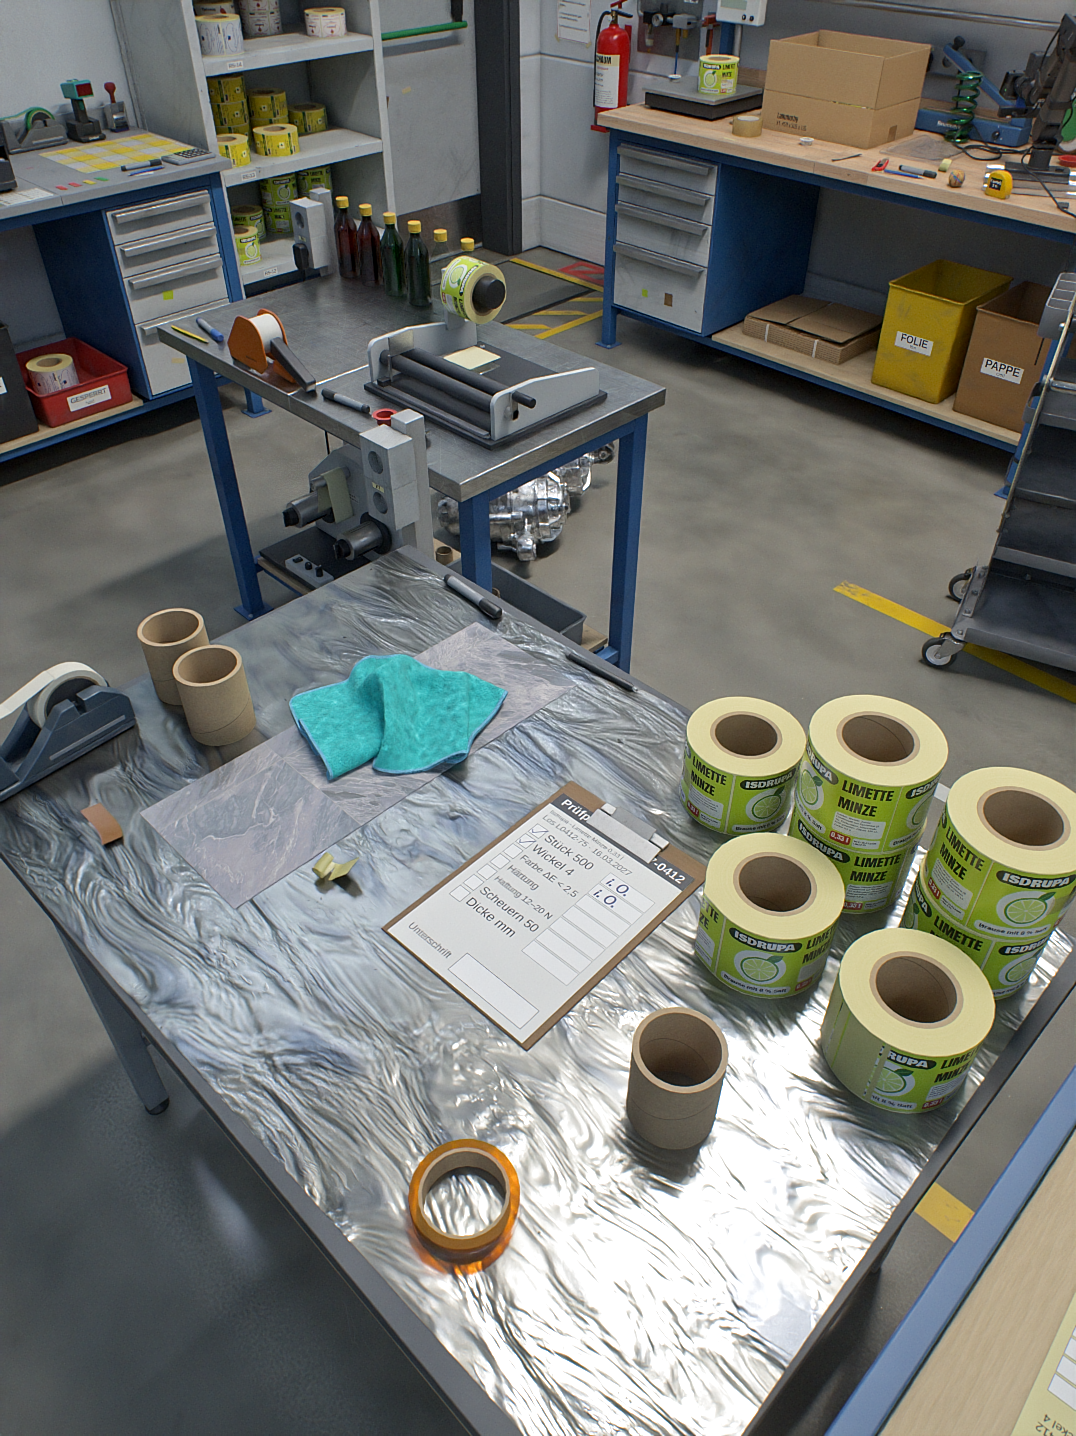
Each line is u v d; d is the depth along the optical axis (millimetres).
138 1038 1788
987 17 3450
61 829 1307
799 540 3409
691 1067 1044
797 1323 886
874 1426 725
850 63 3504
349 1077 1055
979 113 3778
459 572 2853
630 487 2401
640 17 4498
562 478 3392
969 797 1060
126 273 3476
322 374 2327
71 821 1317
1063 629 2840
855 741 1181
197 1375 1609
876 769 1091
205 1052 1076
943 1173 1846
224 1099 1037
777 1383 853
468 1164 985
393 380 2275
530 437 2102
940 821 1073
